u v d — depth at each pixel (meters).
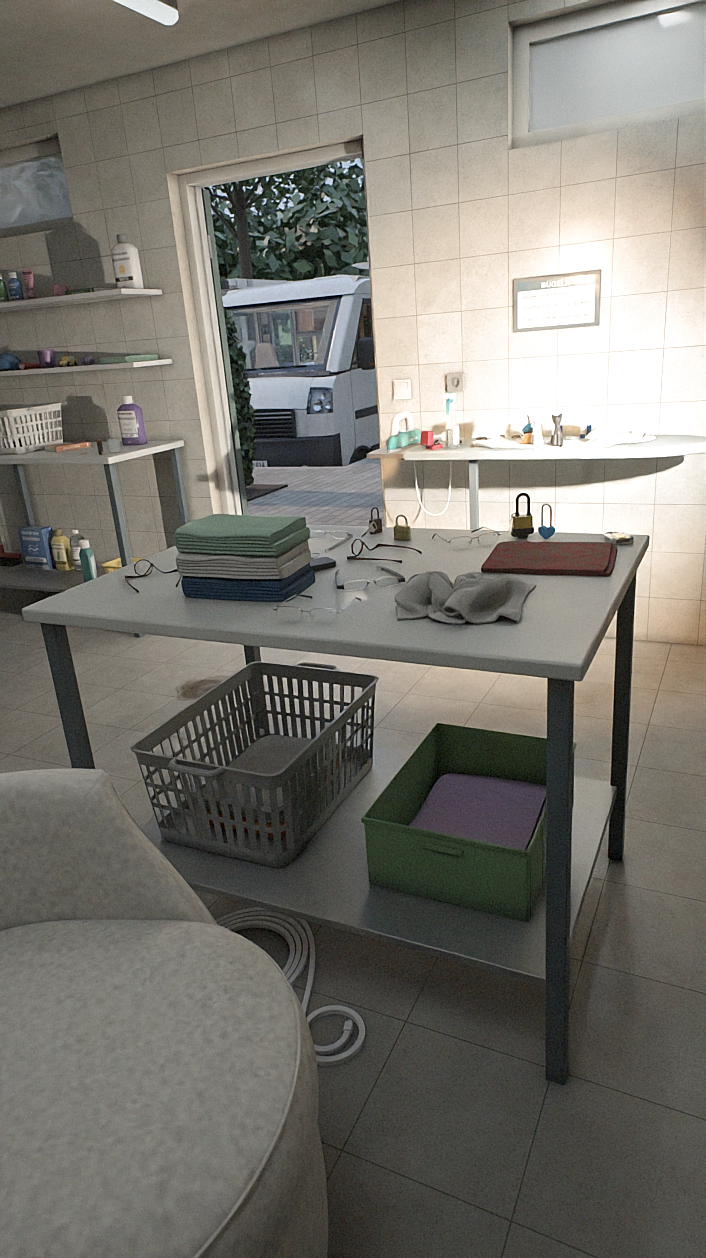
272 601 1.595
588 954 1.815
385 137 3.280
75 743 1.795
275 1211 0.918
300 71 3.338
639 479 3.297
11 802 1.270
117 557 4.694
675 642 3.457
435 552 1.856
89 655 3.876
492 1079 1.536
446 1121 1.464
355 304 9.448
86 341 4.267
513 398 3.405
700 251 2.944
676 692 3.016
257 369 9.680
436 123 3.181
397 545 1.905
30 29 3.097
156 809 2.525
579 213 3.070
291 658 3.637
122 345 4.176
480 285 3.311
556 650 1.250
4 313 4.443
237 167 3.673
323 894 1.736
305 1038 1.093
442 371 3.497
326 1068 1.587
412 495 3.754
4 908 1.319
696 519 3.255
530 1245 1.262
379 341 3.574
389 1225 1.305
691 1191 1.321
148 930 1.273
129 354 4.176
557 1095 1.496
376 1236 1.291
